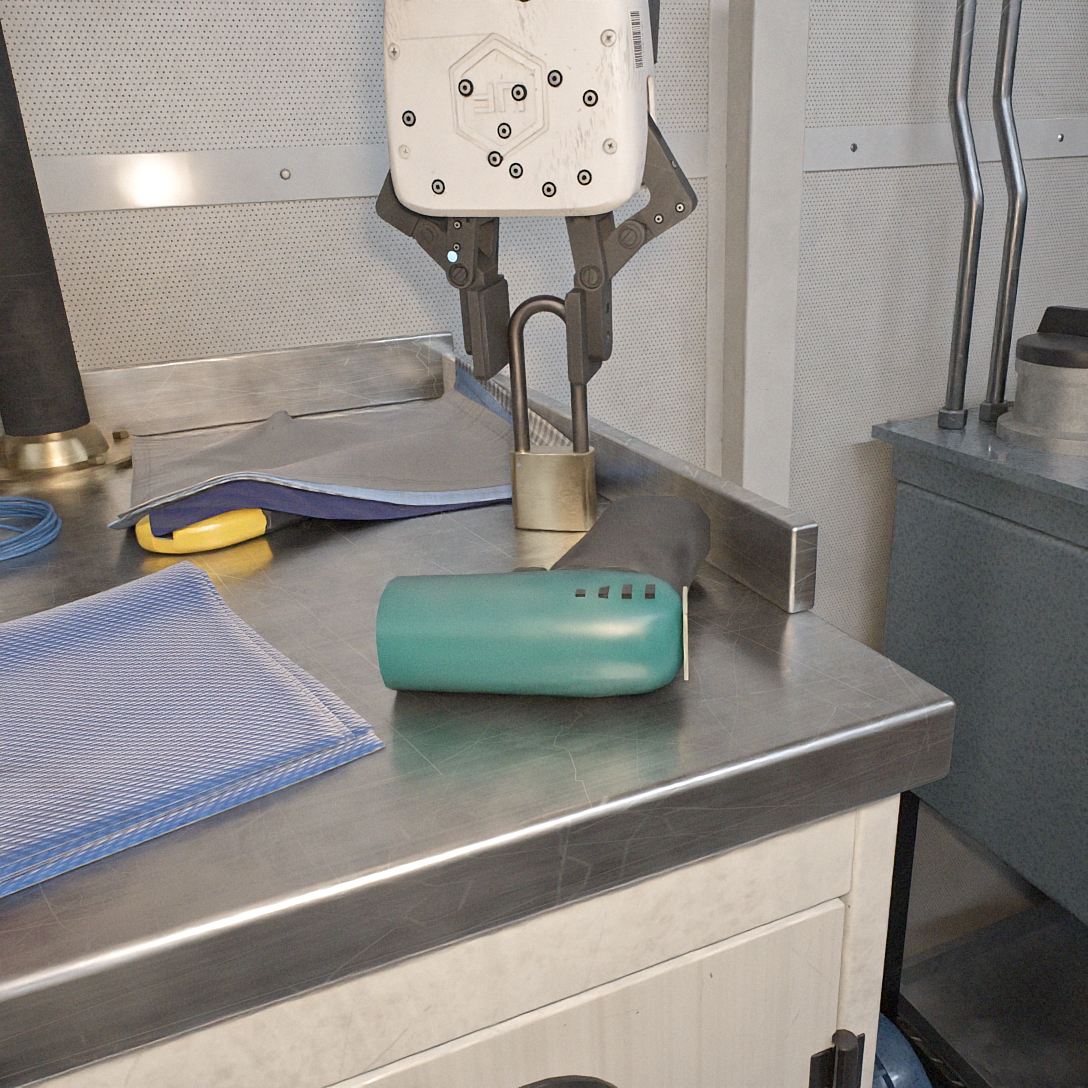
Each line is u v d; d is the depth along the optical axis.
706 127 0.787
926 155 0.873
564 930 0.273
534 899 0.249
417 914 0.236
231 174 0.662
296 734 0.277
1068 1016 1.105
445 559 0.419
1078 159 0.945
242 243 0.681
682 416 0.864
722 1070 0.319
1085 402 0.778
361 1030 0.256
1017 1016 1.109
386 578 0.402
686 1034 0.307
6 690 0.315
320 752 0.275
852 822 0.305
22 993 0.203
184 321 0.682
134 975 0.211
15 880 0.231
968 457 0.800
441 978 0.261
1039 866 0.827
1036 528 0.766
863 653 0.318
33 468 0.582
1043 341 0.800
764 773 0.267
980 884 1.261
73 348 0.597
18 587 0.414
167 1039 0.234
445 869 0.235
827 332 0.895
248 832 0.245
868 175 0.859
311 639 0.350
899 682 0.299
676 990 0.298
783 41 0.710
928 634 0.905
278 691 0.301
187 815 0.252
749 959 0.307
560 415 0.523
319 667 0.329
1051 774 0.796
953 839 1.209
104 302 0.659
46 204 0.626
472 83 0.345
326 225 0.698
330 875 0.228
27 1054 0.208
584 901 0.272
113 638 0.345
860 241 0.878
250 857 0.236
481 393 0.640
